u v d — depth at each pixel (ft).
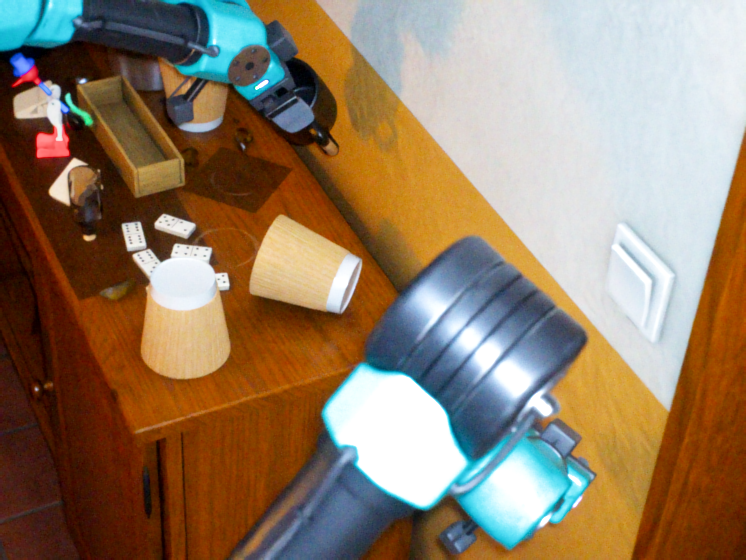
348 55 6.002
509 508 4.056
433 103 5.387
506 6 4.715
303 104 5.456
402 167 5.787
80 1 4.409
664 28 3.965
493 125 5.000
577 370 4.891
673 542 4.700
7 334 8.992
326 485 2.994
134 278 5.909
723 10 3.718
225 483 5.748
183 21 4.740
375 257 6.291
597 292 4.643
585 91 4.408
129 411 5.348
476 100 5.068
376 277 5.995
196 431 5.485
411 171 5.717
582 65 4.387
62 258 5.980
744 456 4.560
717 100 3.832
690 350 4.192
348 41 5.965
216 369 5.538
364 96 5.957
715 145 3.888
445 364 2.889
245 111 6.854
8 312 9.142
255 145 6.652
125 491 6.092
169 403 5.389
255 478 5.812
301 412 5.688
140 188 6.283
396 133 5.757
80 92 6.652
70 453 7.211
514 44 4.729
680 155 4.043
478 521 4.127
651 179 4.203
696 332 4.141
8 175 6.397
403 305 2.906
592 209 4.542
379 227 6.163
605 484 4.916
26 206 6.226
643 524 4.696
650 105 4.115
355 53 5.930
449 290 2.899
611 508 4.920
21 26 4.278
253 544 3.136
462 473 3.038
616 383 4.677
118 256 6.008
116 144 6.351
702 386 4.205
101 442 6.318
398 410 2.945
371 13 5.691
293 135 5.760
